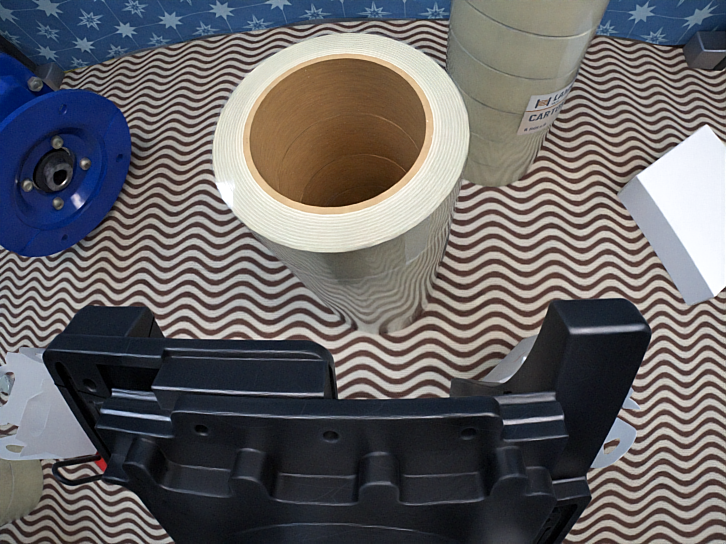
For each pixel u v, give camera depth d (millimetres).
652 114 474
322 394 66
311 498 65
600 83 491
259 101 190
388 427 61
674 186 394
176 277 485
